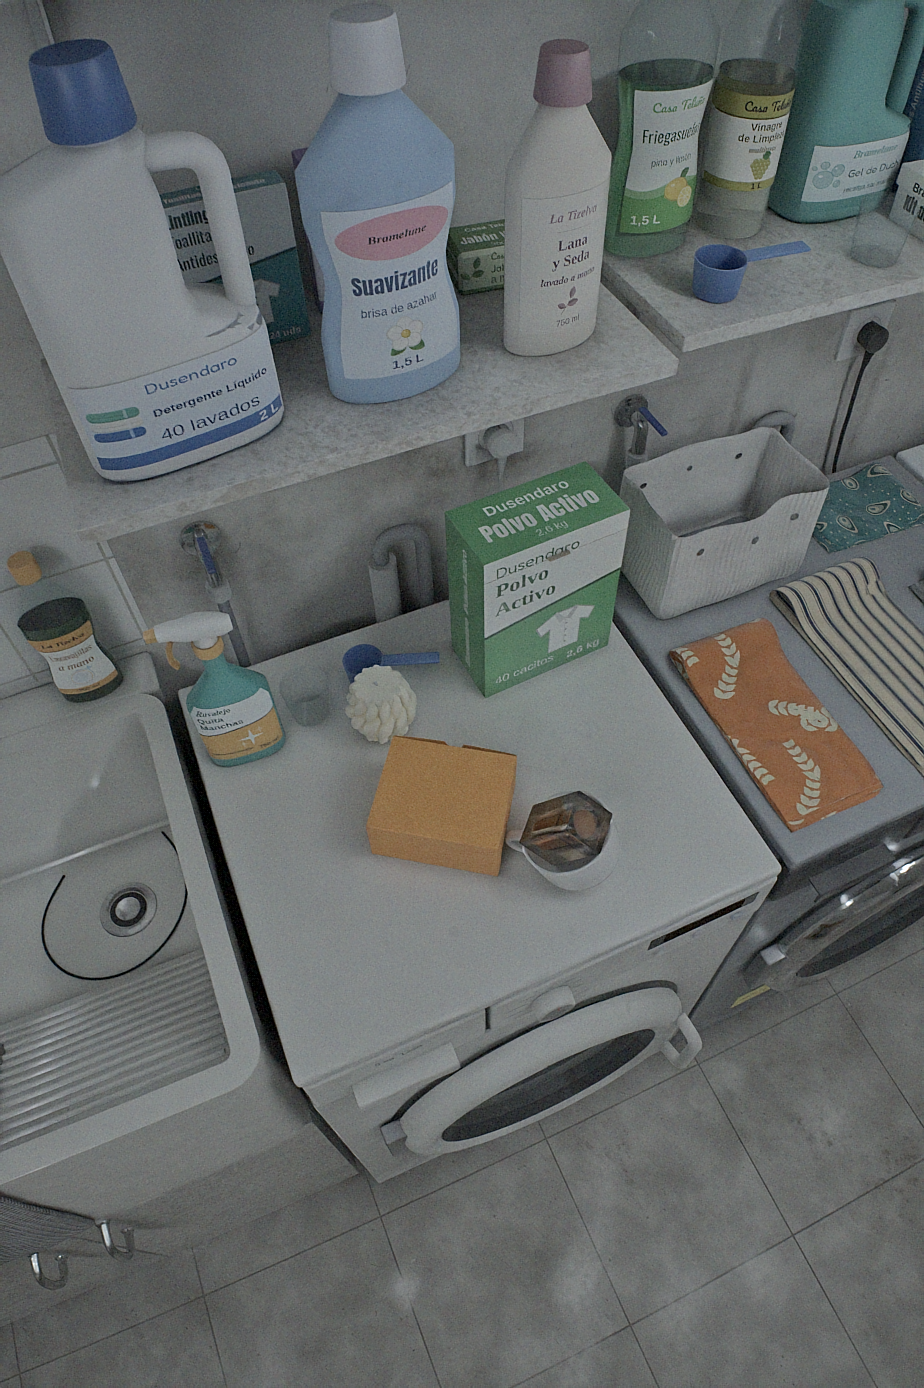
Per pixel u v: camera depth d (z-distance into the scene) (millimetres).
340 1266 1503
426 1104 1126
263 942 982
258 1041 890
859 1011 1748
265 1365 1416
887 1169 1575
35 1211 897
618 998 1144
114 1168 909
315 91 769
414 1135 1164
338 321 726
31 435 905
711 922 1066
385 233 666
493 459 1199
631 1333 1437
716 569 1196
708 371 1236
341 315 722
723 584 1217
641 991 1173
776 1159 1592
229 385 704
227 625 945
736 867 1027
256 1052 883
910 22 874
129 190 574
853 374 1366
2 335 817
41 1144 831
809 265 928
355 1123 1131
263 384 726
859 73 852
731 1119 1636
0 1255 982
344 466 762
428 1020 929
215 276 775
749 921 1193
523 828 996
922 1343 1411
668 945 1064
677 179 877
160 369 664
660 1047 1362
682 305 881
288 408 789
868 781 1083
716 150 897
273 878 1028
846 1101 1648
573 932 984
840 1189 1559
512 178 700
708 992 1431
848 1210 1538
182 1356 1422
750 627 1205
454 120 838
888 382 1416
